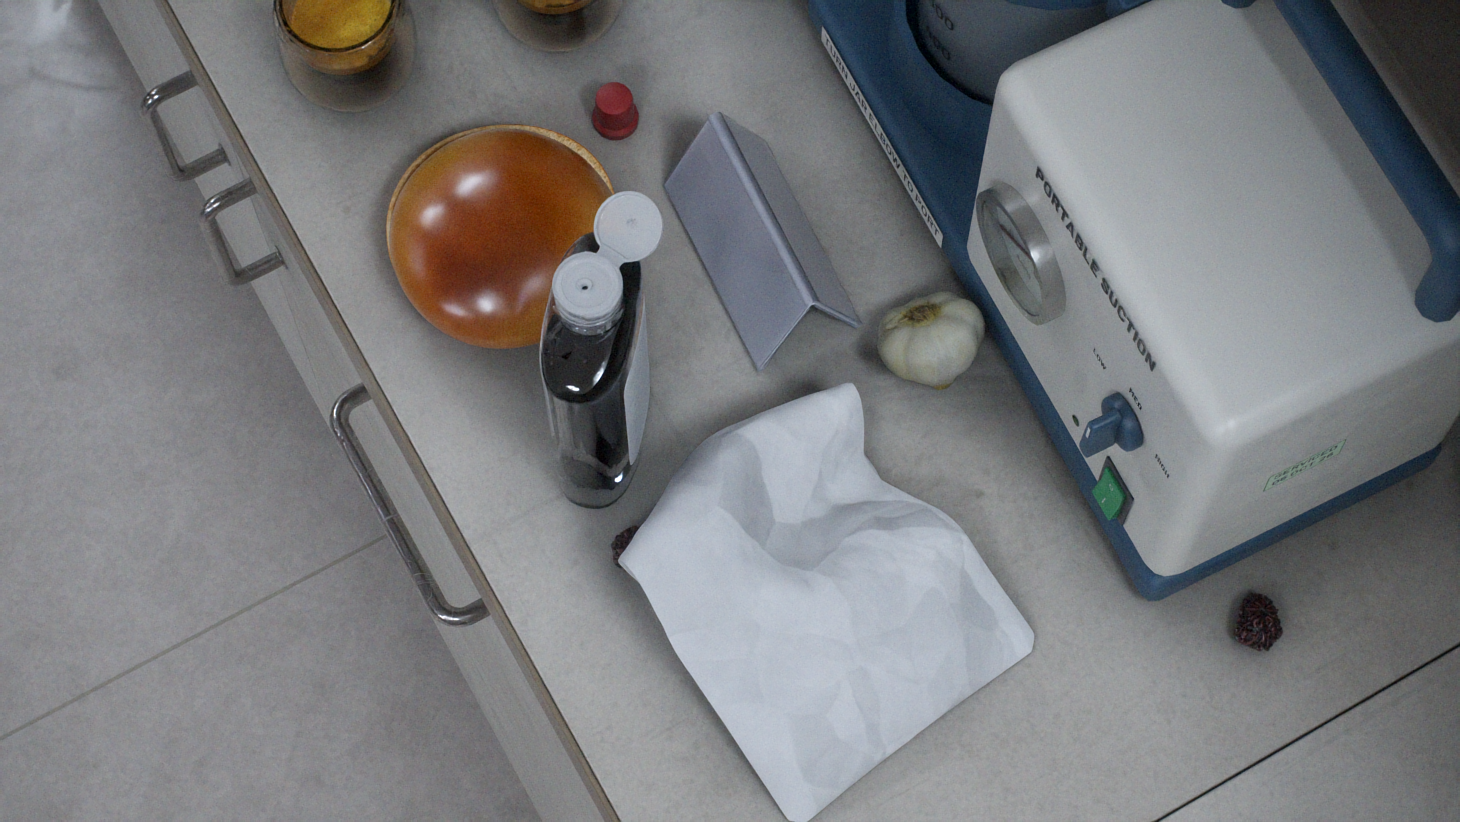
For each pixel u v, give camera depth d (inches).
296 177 50.87
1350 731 47.08
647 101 51.49
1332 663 47.53
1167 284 41.52
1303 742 47.01
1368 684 47.39
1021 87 42.81
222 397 87.42
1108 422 43.26
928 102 49.00
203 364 87.84
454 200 48.63
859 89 50.54
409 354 49.58
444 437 48.99
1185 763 46.86
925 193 49.61
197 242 89.42
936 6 47.10
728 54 51.87
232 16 52.12
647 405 48.26
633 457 47.75
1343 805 46.60
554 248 48.40
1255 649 47.61
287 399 87.41
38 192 90.05
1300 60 42.95
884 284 50.13
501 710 71.76
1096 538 48.35
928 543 47.13
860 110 51.45
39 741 83.25
